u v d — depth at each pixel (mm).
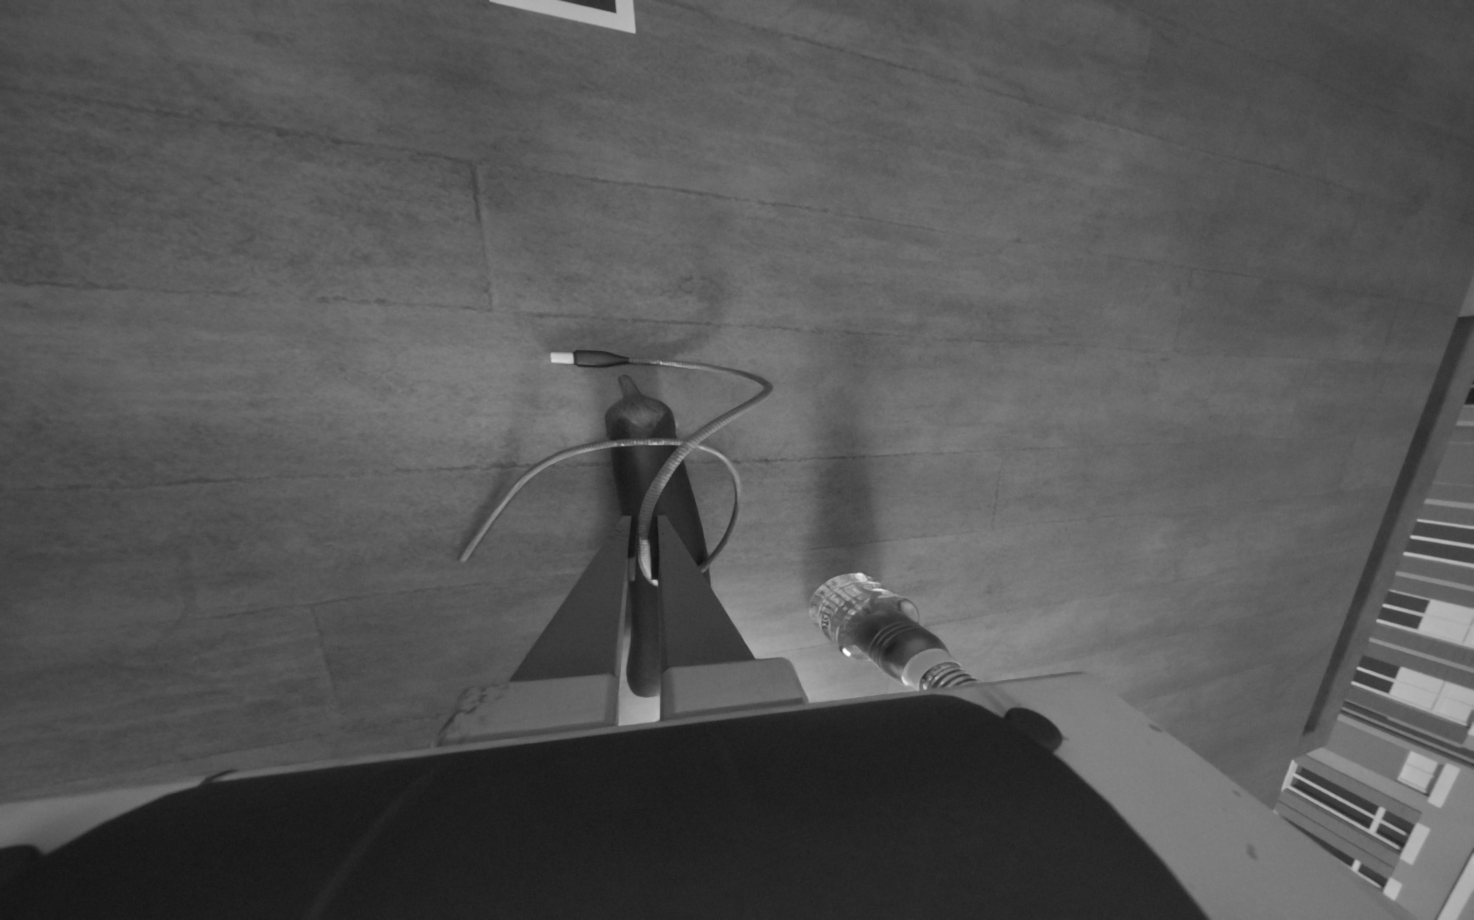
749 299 230
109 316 161
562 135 190
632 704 265
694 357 229
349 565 203
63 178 150
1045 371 302
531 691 62
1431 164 379
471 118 179
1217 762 524
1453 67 358
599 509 232
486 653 232
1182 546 399
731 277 225
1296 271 358
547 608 236
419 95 173
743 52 203
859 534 287
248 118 160
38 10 141
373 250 180
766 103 211
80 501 171
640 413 196
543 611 236
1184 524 392
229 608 193
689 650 78
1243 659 484
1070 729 54
